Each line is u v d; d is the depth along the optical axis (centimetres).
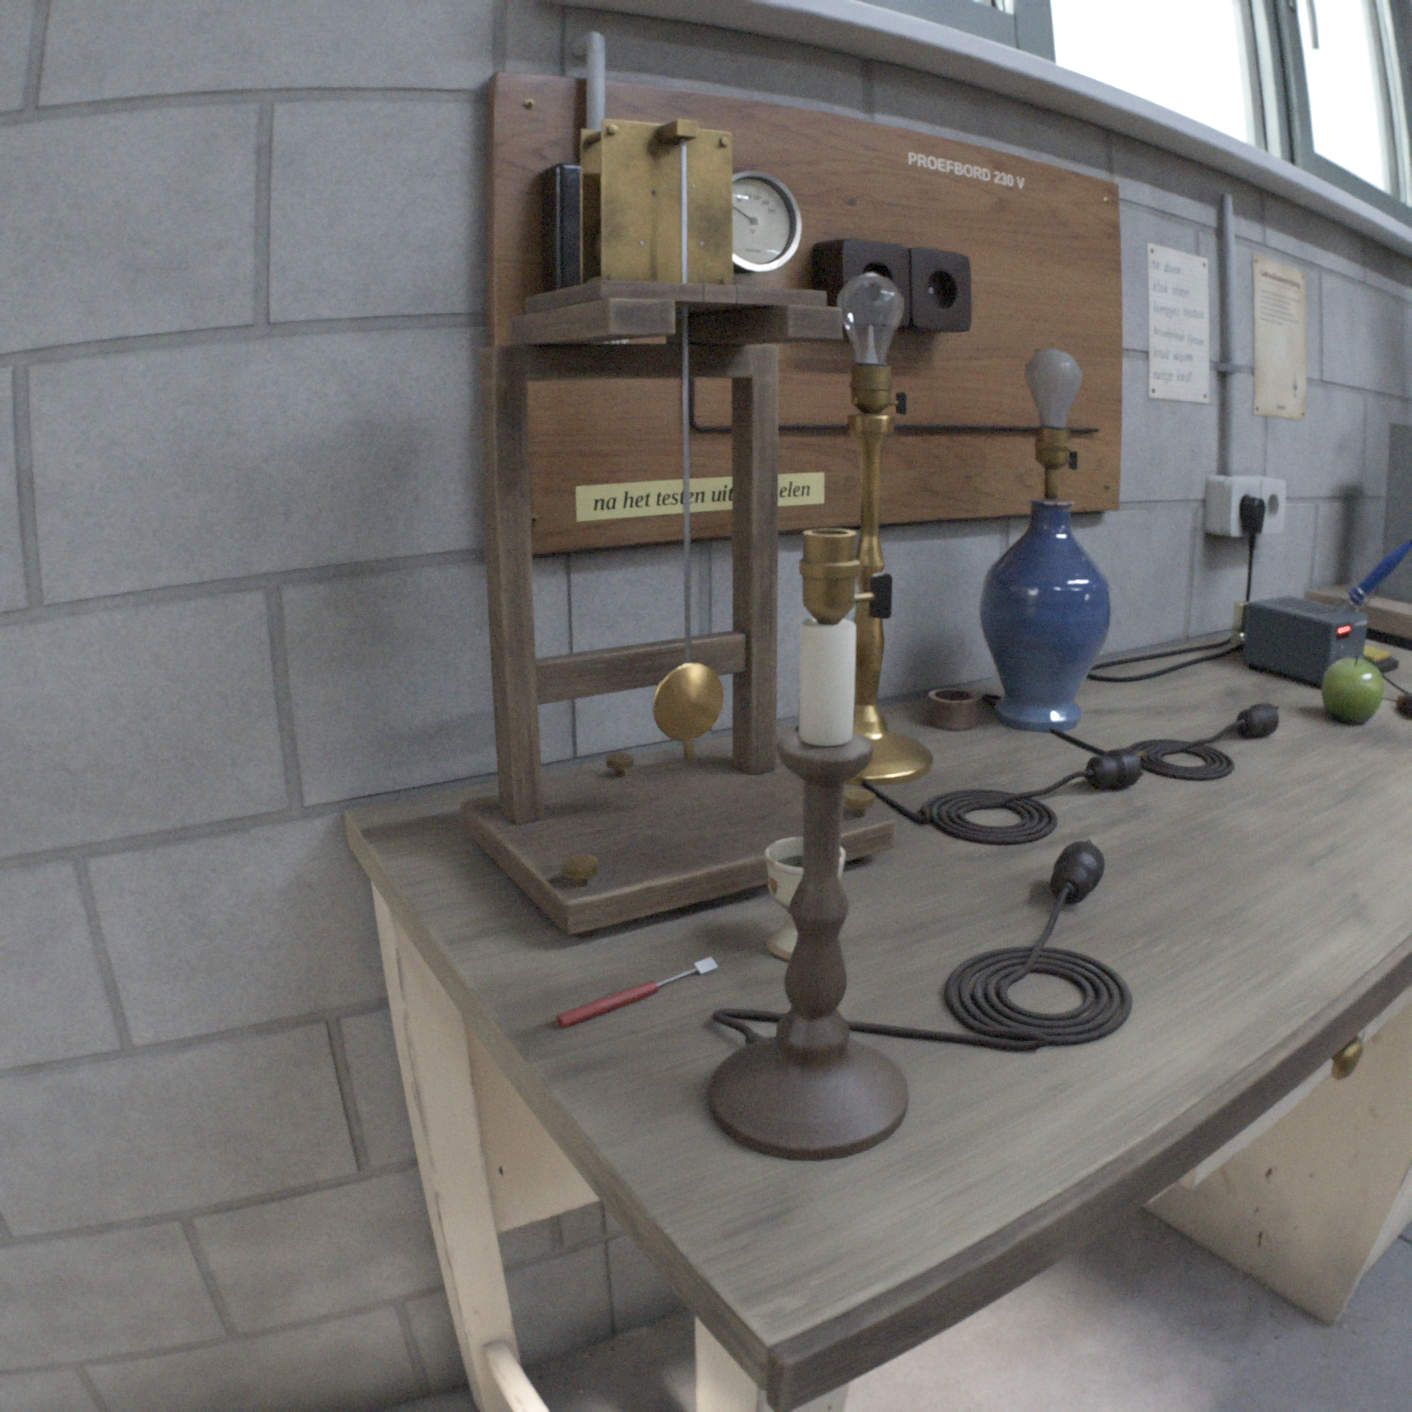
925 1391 111.3
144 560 77.4
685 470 71.7
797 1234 42.6
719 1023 59.4
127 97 66.5
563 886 68.4
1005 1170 45.7
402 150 79.3
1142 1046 54.5
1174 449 135.6
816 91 96.5
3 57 59.9
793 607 109.3
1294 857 76.3
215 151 71.7
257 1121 92.2
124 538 76.1
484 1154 101.7
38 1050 79.8
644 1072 54.8
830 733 45.8
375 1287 103.0
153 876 83.0
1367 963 59.7
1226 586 148.8
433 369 85.7
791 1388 35.9
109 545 75.6
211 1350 94.2
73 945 80.1
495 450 70.7
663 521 97.2
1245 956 62.7
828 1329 36.9
